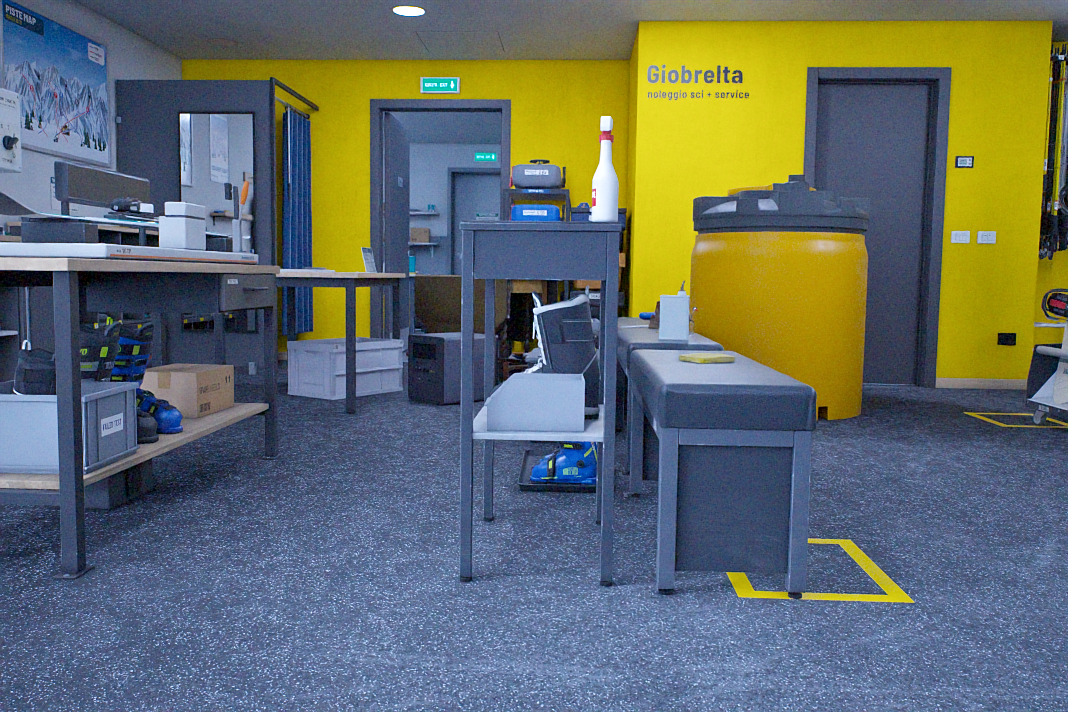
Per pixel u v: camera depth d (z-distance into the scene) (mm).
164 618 1923
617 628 1902
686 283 6331
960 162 6154
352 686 1618
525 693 1600
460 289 5914
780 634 1882
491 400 2184
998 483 3324
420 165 12128
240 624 1896
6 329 4672
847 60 6151
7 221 5224
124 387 2474
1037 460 3766
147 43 6912
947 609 2038
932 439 4233
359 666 1701
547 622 1930
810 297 4684
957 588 2179
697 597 2093
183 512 2771
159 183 6469
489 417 2187
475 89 7401
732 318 4815
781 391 2042
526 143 7415
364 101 7456
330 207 7542
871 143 6288
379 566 2284
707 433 2066
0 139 2439
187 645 1786
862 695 1610
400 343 5748
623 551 2437
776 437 2060
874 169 6302
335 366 5295
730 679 1667
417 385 5275
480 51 7093
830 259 4690
